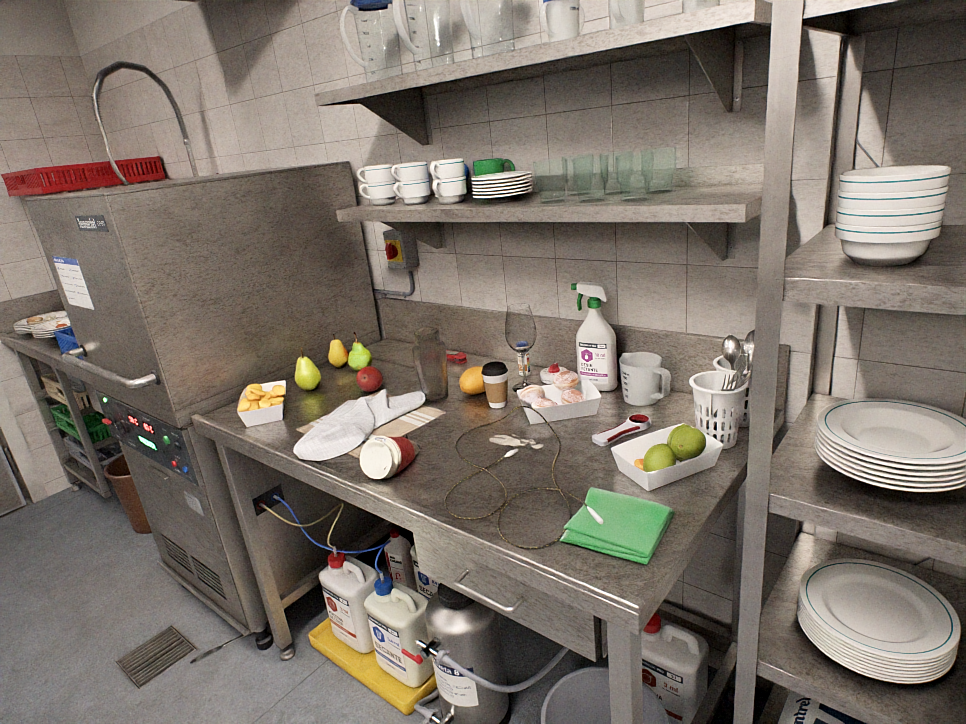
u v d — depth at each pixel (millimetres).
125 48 2666
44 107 2885
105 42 2761
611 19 1310
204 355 1667
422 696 1738
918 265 838
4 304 2851
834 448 970
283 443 1457
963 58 981
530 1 1412
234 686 1871
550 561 942
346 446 1402
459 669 1414
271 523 1908
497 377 1468
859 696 1020
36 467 3076
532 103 1499
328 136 2018
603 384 1525
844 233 861
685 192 1228
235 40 2158
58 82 2913
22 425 3004
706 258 1357
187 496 1840
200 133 2515
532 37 1439
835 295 820
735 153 1244
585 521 1027
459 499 1151
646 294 1480
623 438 1302
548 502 1110
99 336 1805
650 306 1484
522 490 1156
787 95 772
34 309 2945
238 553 1833
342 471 1299
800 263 917
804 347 1289
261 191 1726
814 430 1151
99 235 1529
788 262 930
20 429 3000
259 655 1977
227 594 1923
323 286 1936
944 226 1046
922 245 824
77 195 1532
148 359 1610
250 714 1770
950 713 976
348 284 2012
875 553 1343
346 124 1944
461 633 1478
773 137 798
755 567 1037
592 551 971
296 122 2098
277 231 1783
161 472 1915
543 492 1142
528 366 1685
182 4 2285
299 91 2033
